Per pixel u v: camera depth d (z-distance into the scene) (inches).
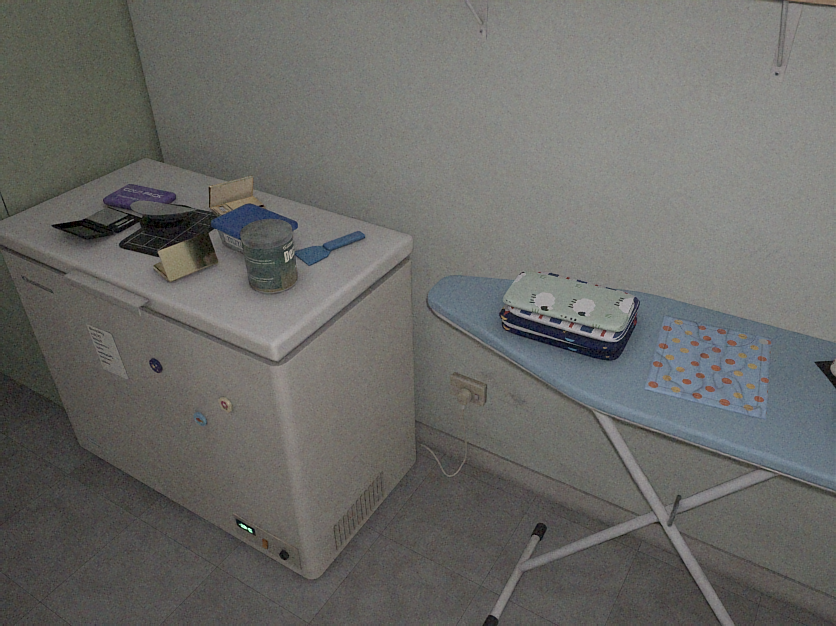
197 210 75.21
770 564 73.09
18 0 71.10
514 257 70.71
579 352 52.30
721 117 53.80
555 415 78.60
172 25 79.56
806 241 55.06
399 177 73.32
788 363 51.38
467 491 86.85
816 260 55.38
